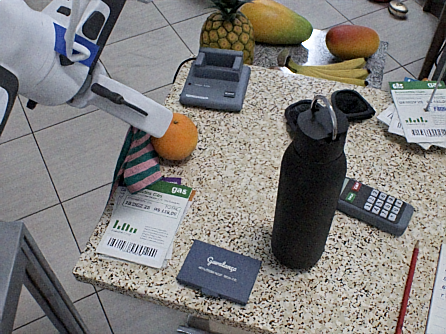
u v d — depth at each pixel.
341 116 0.503
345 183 0.740
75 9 0.464
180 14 2.715
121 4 0.580
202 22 2.667
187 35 2.600
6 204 1.956
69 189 1.997
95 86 0.550
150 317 1.664
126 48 2.541
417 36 2.567
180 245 0.709
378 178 0.777
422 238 0.710
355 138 0.829
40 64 0.496
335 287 0.666
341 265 0.686
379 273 0.678
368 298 0.656
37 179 2.030
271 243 0.684
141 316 1.667
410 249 0.699
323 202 0.549
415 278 0.672
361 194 0.728
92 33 0.540
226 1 0.947
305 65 1.069
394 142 0.822
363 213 0.713
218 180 0.779
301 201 0.551
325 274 0.678
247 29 0.994
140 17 2.703
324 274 0.678
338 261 0.690
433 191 0.760
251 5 1.136
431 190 0.761
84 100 0.588
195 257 0.680
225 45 0.989
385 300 0.654
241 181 0.777
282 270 0.682
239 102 0.858
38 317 1.670
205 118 0.862
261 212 0.741
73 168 2.063
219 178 0.781
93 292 1.723
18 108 2.285
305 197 0.543
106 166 2.067
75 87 0.540
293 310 0.647
